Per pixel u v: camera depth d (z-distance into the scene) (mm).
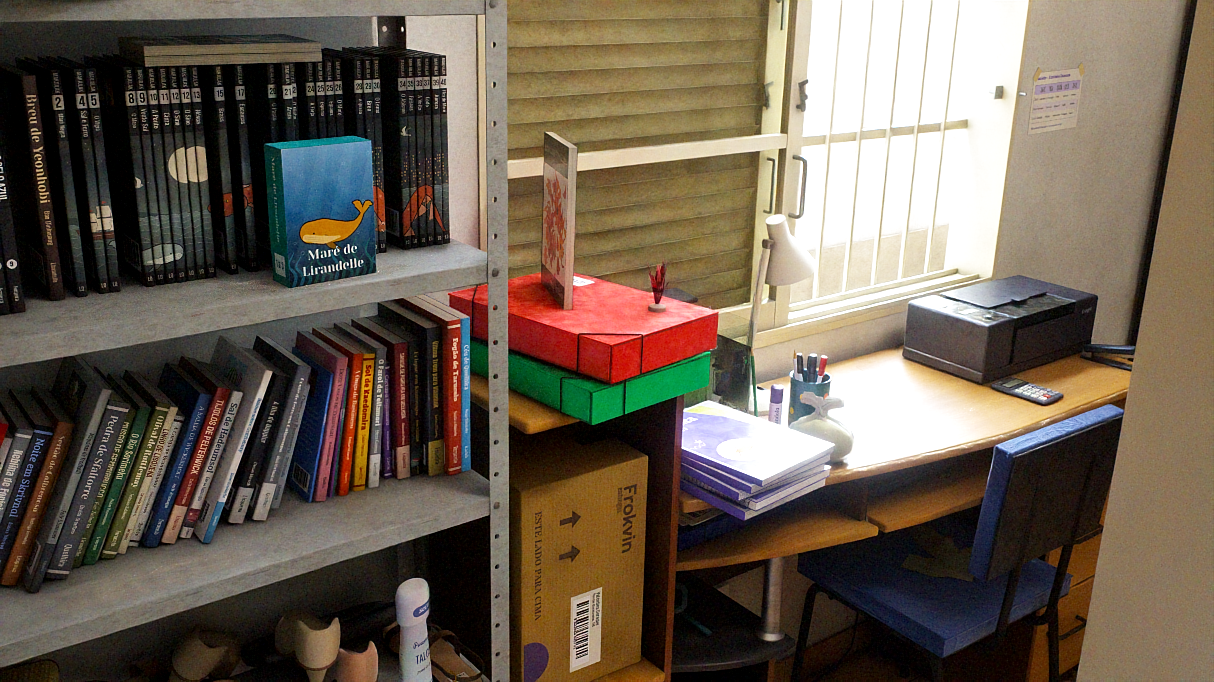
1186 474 851
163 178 1361
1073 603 2667
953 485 2262
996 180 2805
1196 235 815
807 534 2056
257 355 1603
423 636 1680
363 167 1417
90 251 1351
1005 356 2448
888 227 5487
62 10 1139
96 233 1331
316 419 1602
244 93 1391
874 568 2407
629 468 1874
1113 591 916
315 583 1898
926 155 5518
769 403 2130
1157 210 3231
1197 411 836
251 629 1847
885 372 2491
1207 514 843
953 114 5561
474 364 1817
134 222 1373
